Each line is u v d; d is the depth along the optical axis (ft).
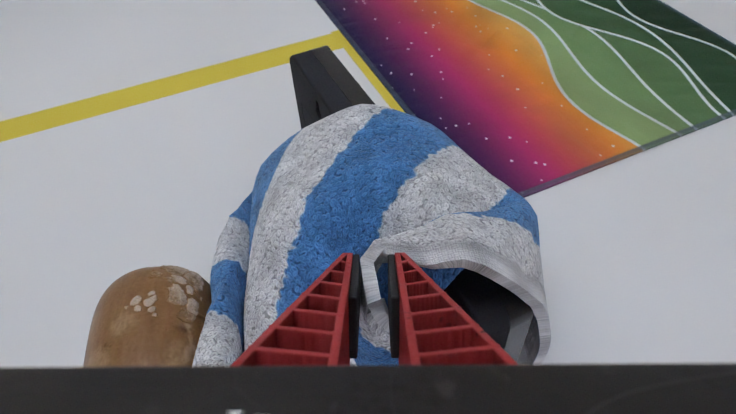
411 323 0.355
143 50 1.354
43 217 0.989
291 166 0.719
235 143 1.107
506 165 1.031
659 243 0.903
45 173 1.067
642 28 1.334
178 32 1.406
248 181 1.033
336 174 0.668
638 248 0.897
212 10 1.477
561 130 1.092
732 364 0.204
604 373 0.198
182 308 0.677
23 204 1.012
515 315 0.574
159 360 0.618
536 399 0.183
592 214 0.949
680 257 0.882
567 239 0.915
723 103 1.131
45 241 0.951
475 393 0.186
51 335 0.826
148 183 1.038
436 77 1.227
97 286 0.883
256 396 0.185
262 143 1.105
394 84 1.215
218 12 1.469
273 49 1.336
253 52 1.331
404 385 0.191
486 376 0.197
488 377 0.196
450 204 0.629
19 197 1.025
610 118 1.112
